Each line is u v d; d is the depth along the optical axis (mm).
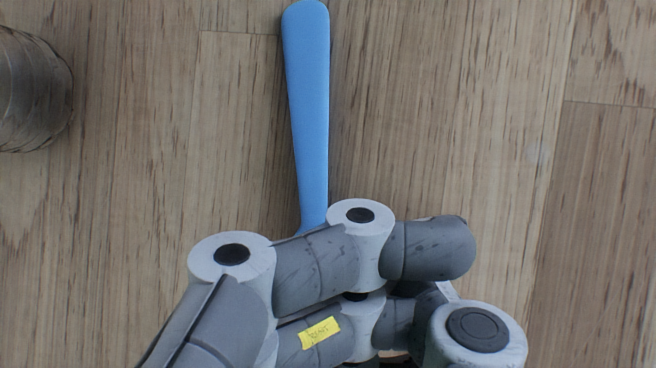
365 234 140
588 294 201
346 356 156
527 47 203
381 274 148
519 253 208
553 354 206
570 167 201
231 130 239
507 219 208
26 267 275
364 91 221
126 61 252
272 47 232
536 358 208
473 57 209
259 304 120
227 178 241
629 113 195
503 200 208
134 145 253
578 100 199
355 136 223
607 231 199
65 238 267
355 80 222
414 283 166
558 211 203
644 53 192
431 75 213
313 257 134
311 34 220
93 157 260
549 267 205
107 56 255
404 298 162
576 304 203
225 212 242
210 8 239
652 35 191
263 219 237
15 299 278
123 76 253
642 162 194
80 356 268
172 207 249
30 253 274
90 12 256
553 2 200
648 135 193
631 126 195
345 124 224
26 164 272
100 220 261
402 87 217
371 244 142
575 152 200
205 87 241
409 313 159
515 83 205
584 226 201
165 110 248
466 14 209
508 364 134
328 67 220
